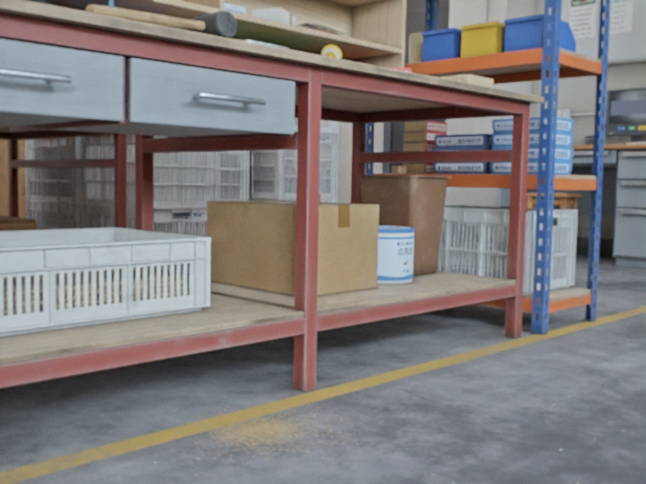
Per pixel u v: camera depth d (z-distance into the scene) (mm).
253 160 4456
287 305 1884
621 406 1733
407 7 6637
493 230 2686
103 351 1412
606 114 5233
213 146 2001
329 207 2045
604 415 1662
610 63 5309
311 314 1796
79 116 1343
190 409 1648
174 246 1710
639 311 3066
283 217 2037
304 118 1758
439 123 3057
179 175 3659
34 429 1499
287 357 2152
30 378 1315
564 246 2800
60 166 3763
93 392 1765
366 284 2174
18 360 1302
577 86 5566
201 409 1650
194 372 1965
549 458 1393
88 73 1350
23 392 1754
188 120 1507
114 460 1343
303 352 1793
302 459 1365
